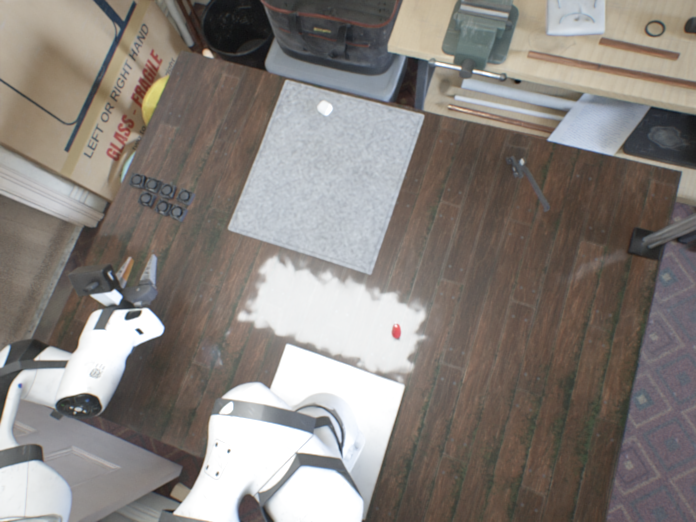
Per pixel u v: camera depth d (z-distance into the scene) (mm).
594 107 1539
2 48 1292
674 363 1598
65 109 1522
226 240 1053
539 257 969
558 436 891
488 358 935
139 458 1624
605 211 976
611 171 993
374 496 902
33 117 1427
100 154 1707
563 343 926
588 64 983
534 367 922
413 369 946
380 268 1000
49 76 1440
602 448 878
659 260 942
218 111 1130
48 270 1930
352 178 1050
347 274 1005
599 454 877
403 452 914
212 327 1012
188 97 1148
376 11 1666
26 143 1428
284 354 971
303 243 1028
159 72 1879
